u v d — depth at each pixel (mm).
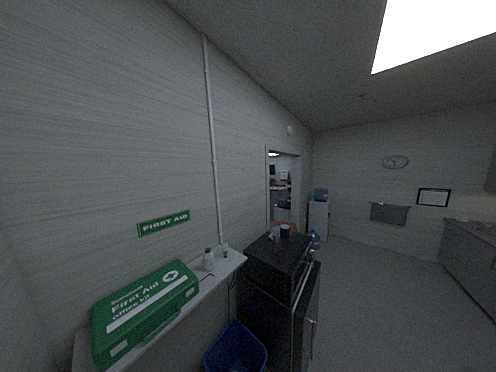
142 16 449
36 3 303
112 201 426
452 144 1532
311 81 978
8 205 296
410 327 1067
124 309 384
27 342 280
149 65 474
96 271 410
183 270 528
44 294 340
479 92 1176
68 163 354
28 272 321
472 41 680
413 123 1687
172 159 559
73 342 384
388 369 850
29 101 306
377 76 937
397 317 1138
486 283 1122
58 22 327
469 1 507
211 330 808
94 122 384
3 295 251
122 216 448
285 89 1073
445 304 1236
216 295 819
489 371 834
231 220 875
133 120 451
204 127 666
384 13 541
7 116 287
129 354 334
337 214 2393
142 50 456
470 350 929
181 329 650
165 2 496
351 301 1280
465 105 1433
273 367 805
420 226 1787
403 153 1780
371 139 1956
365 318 1136
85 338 368
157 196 525
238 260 665
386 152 1879
